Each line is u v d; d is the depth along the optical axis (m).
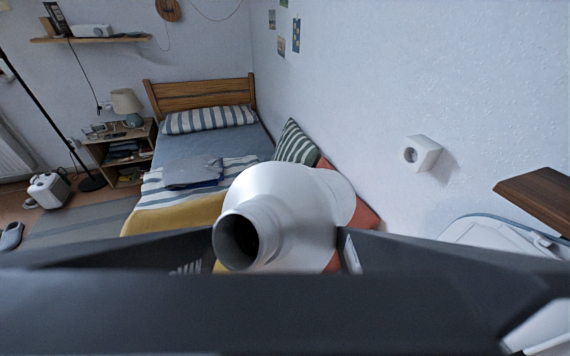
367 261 0.079
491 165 0.390
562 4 0.281
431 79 0.463
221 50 1.899
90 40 1.434
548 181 0.292
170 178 1.104
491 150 0.386
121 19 1.565
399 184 0.607
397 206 0.631
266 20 1.420
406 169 0.573
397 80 0.545
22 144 1.812
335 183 0.176
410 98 0.520
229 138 1.759
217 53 1.903
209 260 0.100
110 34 1.493
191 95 2.036
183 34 1.740
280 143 1.261
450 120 0.442
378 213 0.720
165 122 1.821
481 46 0.370
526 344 0.339
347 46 0.701
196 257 0.083
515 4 0.321
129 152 1.880
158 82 1.881
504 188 0.285
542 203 0.259
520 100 0.337
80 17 1.489
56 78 1.636
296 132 1.155
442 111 0.454
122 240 0.053
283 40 1.208
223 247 0.105
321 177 0.141
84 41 1.427
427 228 0.547
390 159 0.621
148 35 1.619
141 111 1.972
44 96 1.675
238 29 1.849
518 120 0.344
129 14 1.564
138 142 2.041
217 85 2.013
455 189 0.460
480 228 0.389
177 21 1.679
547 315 0.318
